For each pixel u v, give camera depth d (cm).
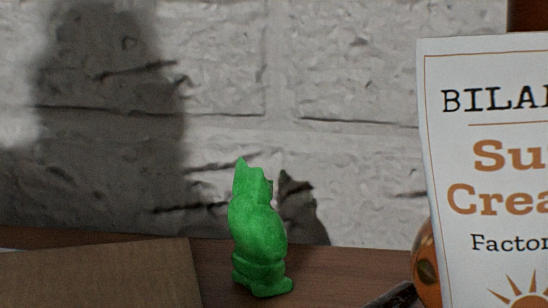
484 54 39.4
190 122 58.6
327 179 58.4
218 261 56.9
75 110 59.2
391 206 58.4
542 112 40.2
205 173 59.2
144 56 57.5
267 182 53.4
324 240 59.6
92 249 57.0
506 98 40.0
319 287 54.9
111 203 60.6
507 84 39.9
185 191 59.8
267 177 58.8
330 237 59.5
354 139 57.6
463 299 41.5
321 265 56.4
